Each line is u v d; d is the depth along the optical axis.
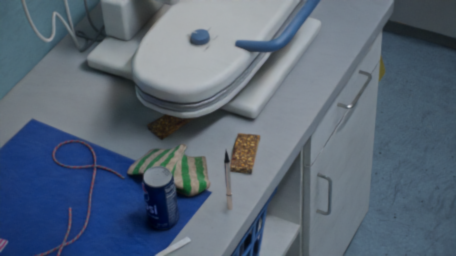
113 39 2.232
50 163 2.008
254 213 1.910
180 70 1.953
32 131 2.080
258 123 2.067
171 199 1.815
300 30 2.224
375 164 3.151
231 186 1.940
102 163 2.001
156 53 1.995
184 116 1.959
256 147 1.995
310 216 2.347
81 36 2.291
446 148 3.188
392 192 3.060
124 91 2.161
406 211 3.001
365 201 2.813
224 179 1.954
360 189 2.715
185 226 1.870
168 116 2.075
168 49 2.003
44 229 1.880
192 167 1.970
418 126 3.268
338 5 2.351
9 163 2.014
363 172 2.687
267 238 2.341
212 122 2.076
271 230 2.359
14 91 2.178
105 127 2.080
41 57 2.257
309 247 2.424
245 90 2.084
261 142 2.025
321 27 2.293
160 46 2.011
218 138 2.040
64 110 2.125
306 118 2.071
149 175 1.807
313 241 2.439
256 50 1.977
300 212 2.334
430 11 3.416
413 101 3.358
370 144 2.663
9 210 1.919
